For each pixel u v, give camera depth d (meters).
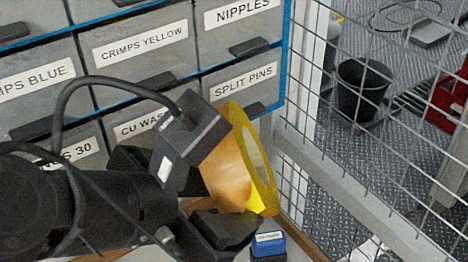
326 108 2.485
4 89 0.374
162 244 0.303
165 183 0.336
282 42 0.541
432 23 3.206
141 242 0.331
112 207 0.300
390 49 2.968
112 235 0.303
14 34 0.337
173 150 0.327
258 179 0.429
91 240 0.292
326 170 0.768
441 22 0.481
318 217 1.977
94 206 0.290
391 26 3.188
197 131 0.321
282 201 1.111
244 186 0.403
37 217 0.256
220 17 0.462
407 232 0.673
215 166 0.408
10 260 0.247
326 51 2.505
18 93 0.383
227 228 0.362
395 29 3.156
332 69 2.690
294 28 0.731
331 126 2.417
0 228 0.238
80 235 0.271
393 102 2.495
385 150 2.276
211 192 0.411
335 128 2.405
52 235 0.285
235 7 0.466
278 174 0.952
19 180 0.256
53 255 0.274
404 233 0.672
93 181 0.290
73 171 0.285
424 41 3.030
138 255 0.836
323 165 0.777
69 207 0.275
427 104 0.545
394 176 2.146
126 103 0.553
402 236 0.668
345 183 0.746
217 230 0.339
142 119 0.478
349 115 2.416
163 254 0.837
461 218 1.960
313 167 0.789
